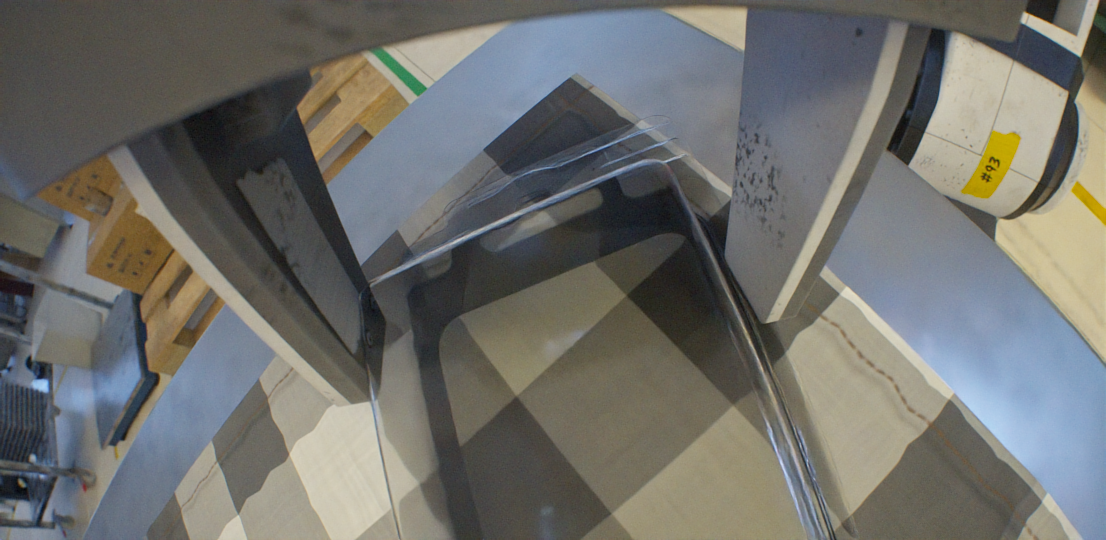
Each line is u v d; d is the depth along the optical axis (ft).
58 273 6.544
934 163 0.961
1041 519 0.222
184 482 0.422
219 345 0.463
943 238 0.300
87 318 4.722
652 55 0.414
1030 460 0.240
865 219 0.321
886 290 0.303
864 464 0.274
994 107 0.789
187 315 3.570
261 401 0.416
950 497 0.250
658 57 0.411
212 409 0.439
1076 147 0.742
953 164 0.928
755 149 0.243
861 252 0.315
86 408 4.647
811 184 0.199
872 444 0.276
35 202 5.939
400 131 0.470
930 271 0.297
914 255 0.303
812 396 0.295
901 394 0.279
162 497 0.432
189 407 0.453
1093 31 2.511
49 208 6.336
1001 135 0.807
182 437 0.445
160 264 3.937
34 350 3.933
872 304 0.303
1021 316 0.268
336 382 0.230
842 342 0.300
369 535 0.345
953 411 0.265
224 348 0.458
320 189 0.214
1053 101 0.702
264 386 0.419
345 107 3.651
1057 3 0.658
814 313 0.310
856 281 0.311
